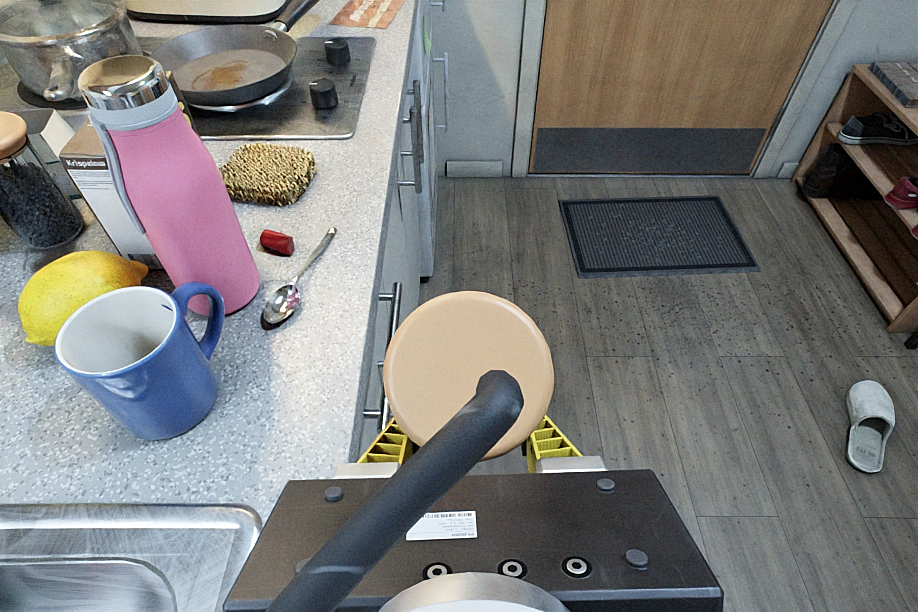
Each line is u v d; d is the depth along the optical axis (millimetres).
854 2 1655
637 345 1607
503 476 199
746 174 2146
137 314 423
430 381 220
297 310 515
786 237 1912
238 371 470
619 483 192
